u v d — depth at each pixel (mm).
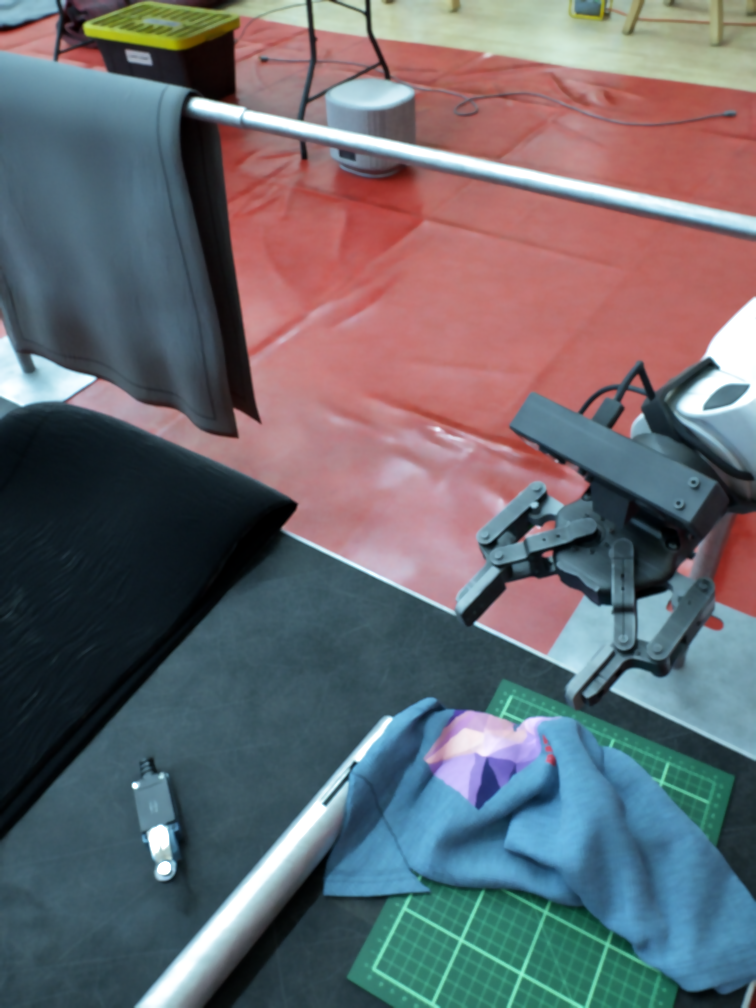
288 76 4039
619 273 2555
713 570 1332
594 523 510
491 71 3962
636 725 772
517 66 3998
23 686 822
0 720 796
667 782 728
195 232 1498
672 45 4129
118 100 1418
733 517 1249
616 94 3668
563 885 649
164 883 655
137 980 635
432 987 621
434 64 4074
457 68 4015
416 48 4271
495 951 636
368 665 833
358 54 4241
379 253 2713
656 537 500
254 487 973
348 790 694
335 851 688
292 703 805
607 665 468
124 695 817
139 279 1676
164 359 1819
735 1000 608
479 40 4325
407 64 4092
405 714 738
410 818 713
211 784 748
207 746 775
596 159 3175
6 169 1705
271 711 799
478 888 671
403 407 2120
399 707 796
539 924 649
